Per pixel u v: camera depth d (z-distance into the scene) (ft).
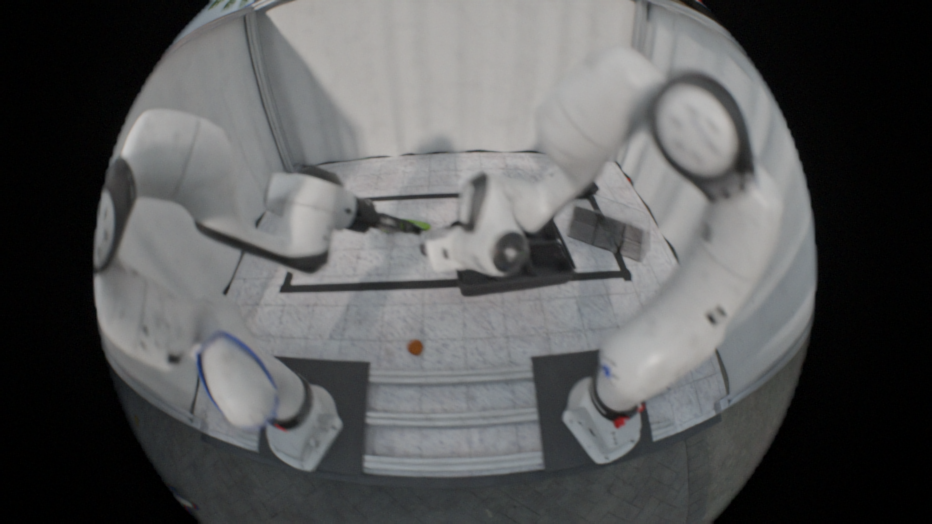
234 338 1.145
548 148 1.142
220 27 1.873
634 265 3.134
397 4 2.791
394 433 2.135
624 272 3.074
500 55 3.417
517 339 2.643
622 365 1.122
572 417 2.029
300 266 1.461
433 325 2.754
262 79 3.162
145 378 1.455
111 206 0.371
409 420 2.133
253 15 2.299
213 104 2.404
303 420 1.732
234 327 1.247
